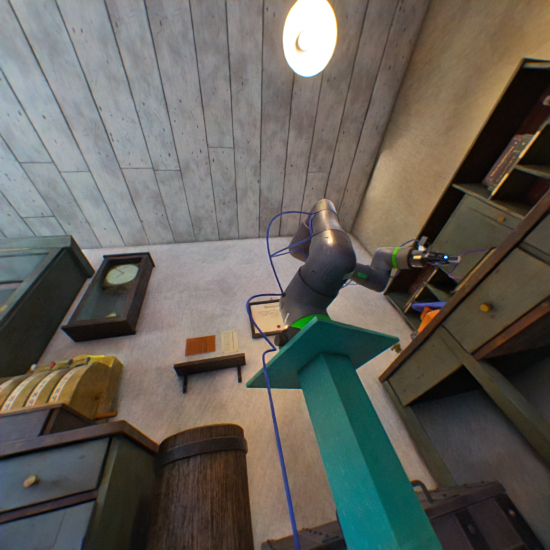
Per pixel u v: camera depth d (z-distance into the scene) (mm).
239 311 1504
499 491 537
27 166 1446
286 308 640
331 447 422
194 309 1495
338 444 412
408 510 346
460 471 939
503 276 602
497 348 652
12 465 575
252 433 996
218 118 1482
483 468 951
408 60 1481
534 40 907
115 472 601
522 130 957
